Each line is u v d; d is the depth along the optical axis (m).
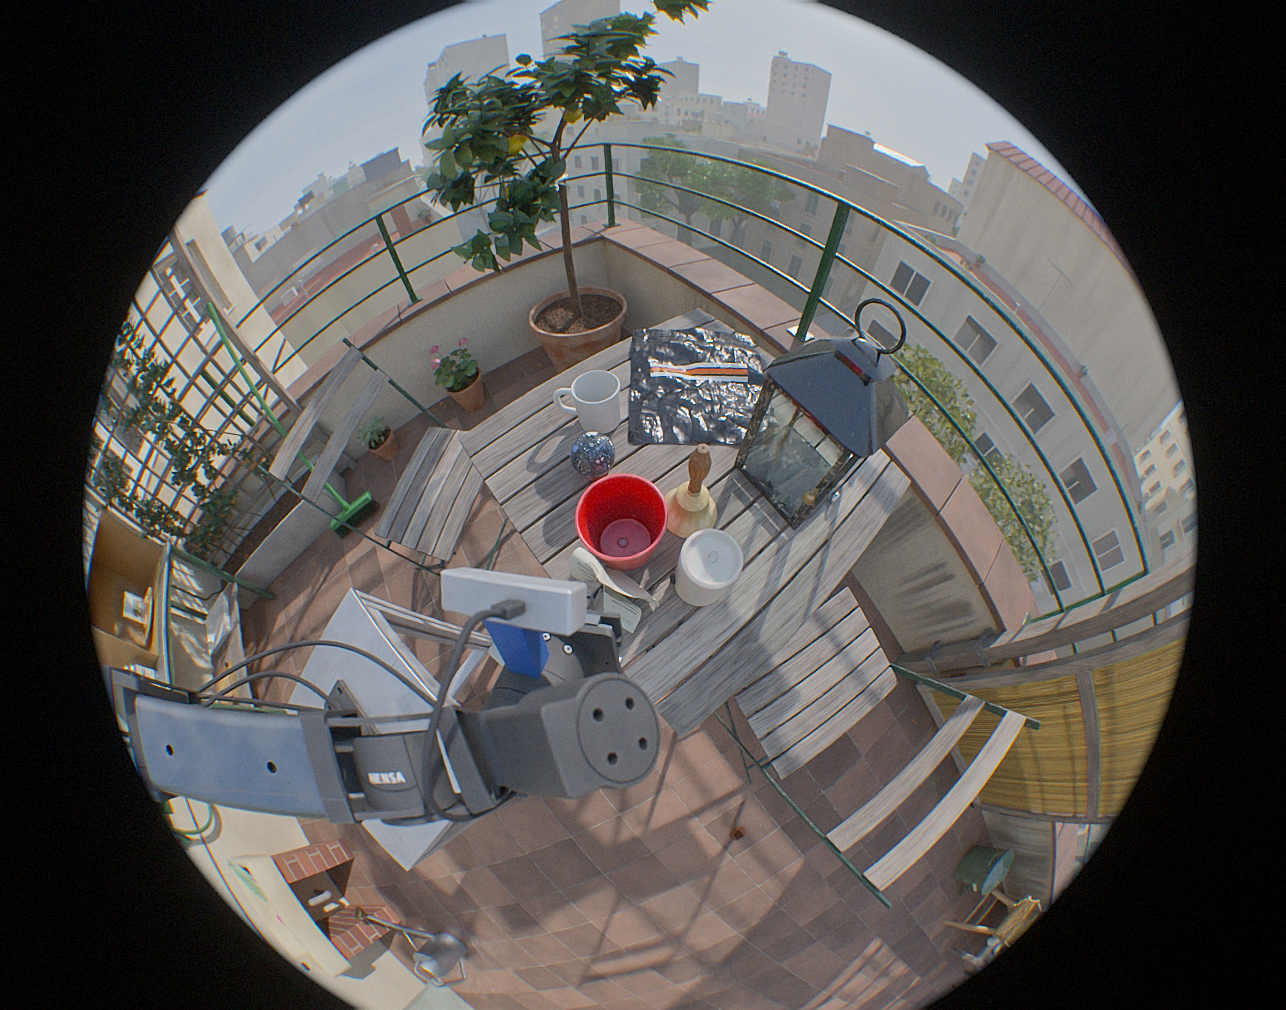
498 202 0.611
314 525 1.218
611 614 0.248
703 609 0.459
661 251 1.176
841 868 0.739
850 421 0.308
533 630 0.202
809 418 0.342
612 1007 0.410
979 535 0.678
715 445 0.557
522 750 0.134
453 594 0.192
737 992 0.440
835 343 0.291
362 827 0.769
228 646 0.737
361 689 0.392
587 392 0.553
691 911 0.718
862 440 0.306
